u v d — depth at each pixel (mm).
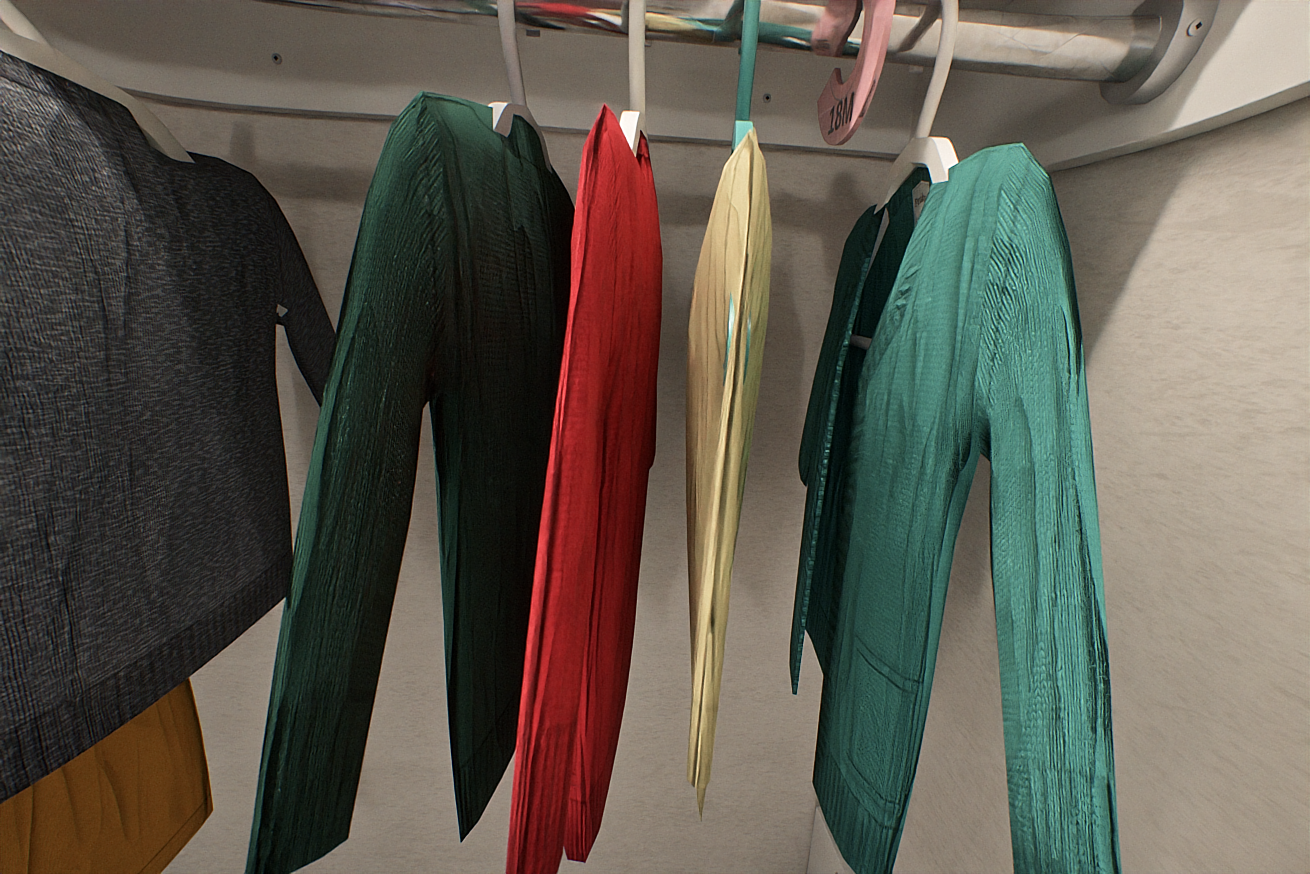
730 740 782
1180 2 315
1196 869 328
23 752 290
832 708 354
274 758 153
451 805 770
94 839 450
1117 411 379
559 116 568
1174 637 338
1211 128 324
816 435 452
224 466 388
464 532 257
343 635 173
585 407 174
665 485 688
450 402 237
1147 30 321
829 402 412
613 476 253
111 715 325
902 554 277
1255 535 299
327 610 166
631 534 306
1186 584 332
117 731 456
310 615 161
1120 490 375
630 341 247
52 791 418
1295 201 293
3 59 278
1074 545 174
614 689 310
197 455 364
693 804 803
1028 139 432
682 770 788
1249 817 304
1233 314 312
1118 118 358
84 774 435
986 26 313
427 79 551
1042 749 178
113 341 302
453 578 257
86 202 289
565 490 162
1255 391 301
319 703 164
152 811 494
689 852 822
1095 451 395
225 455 389
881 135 597
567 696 163
